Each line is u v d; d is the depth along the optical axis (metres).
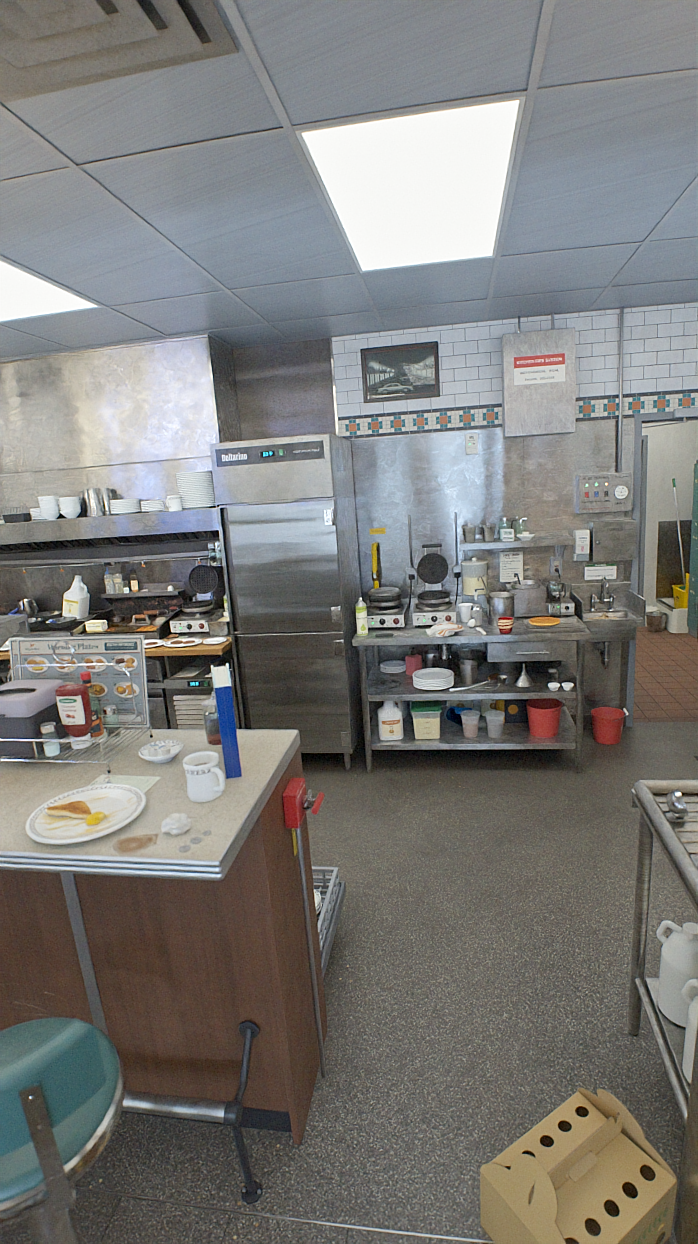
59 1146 0.969
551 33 1.304
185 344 3.745
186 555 4.049
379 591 3.934
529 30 1.293
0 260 2.323
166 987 1.631
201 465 3.907
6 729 1.644
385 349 3.978
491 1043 1.973
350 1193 1.561
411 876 2.866
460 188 2.040
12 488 4.138
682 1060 1.604
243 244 2.390
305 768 4.054
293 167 1.827
